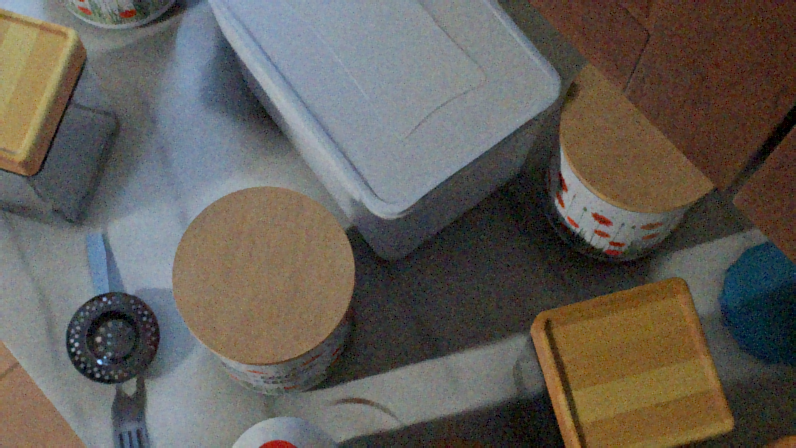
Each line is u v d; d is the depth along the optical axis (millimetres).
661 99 470
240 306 870
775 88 401
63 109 924
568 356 841
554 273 1045
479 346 1026
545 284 1042
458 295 1039
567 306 849
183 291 873
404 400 1012
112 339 1013
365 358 1023
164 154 1077
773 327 999
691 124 465
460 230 1056
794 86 392
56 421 1905
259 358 859
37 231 1056
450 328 1031
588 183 898
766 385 1016
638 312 850
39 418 1907
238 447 808
